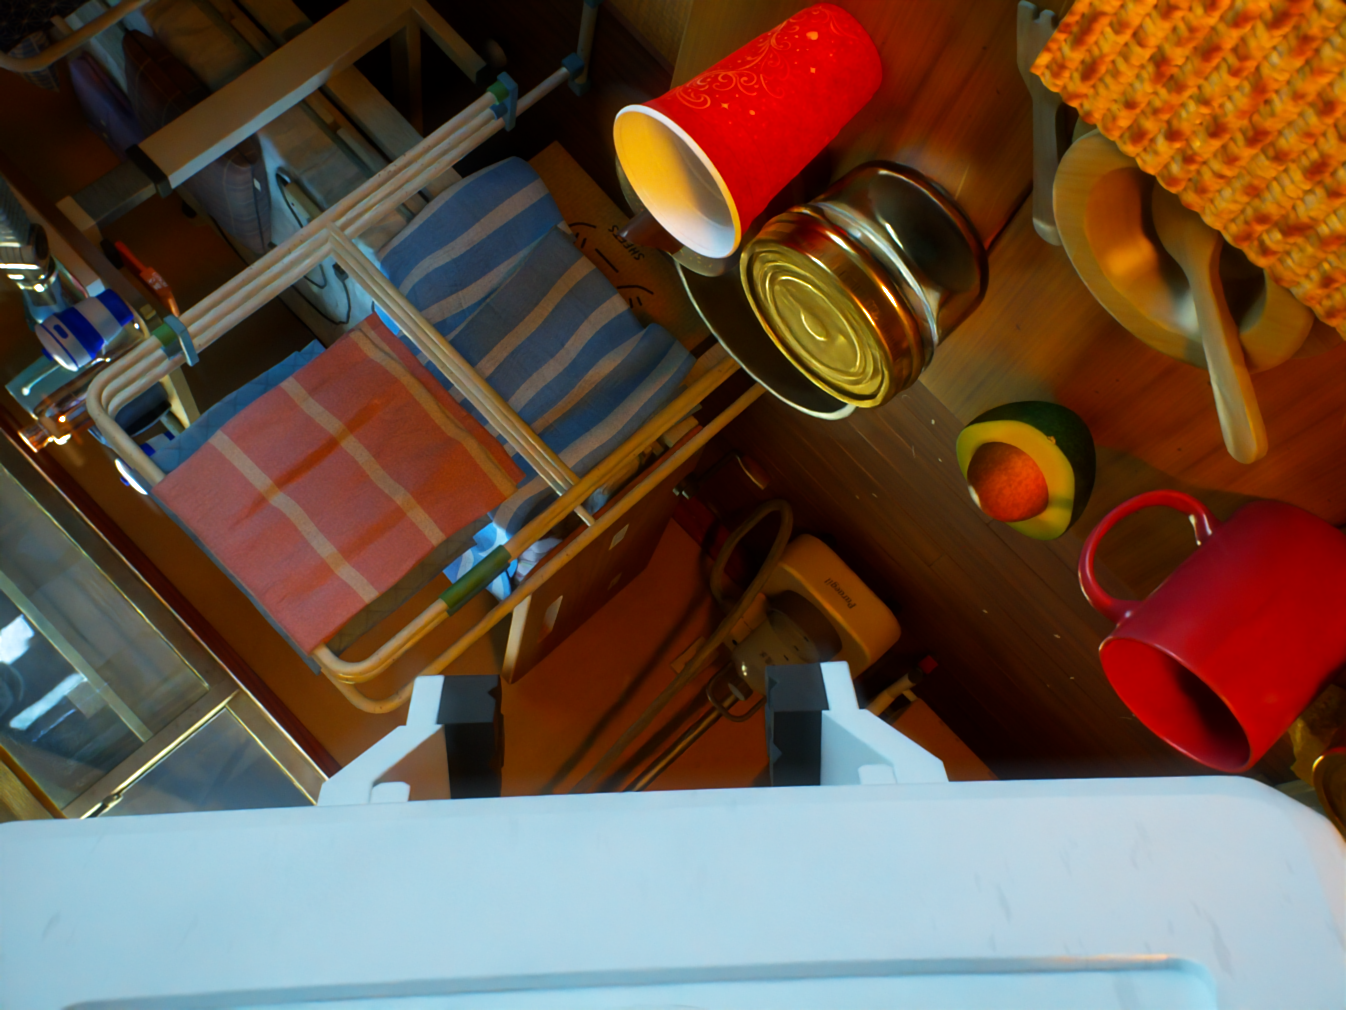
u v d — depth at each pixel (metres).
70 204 2.606
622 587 3.545
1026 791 0.249
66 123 3.747
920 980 0.219
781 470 3.203
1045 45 0.603
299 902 0.229
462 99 3.156
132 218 3.706
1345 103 0.532
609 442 2.730
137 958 0.221
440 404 2.342
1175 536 0.855
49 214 2.588
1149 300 0.681
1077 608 2.655
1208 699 0.795
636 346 2.720
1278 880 0.232
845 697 0.286
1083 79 0.600
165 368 2.379
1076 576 2.583
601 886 0.231
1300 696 0.736
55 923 0.227
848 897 0.229
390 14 2.777
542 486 2.745
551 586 2.758
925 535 2.902
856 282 0.759
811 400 2.138
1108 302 0.694
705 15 0.856
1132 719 2.783
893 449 2.763
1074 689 2.873
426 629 2.279
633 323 2.780
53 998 0.216
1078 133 0.677
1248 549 0.751
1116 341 0.777
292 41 2.737
